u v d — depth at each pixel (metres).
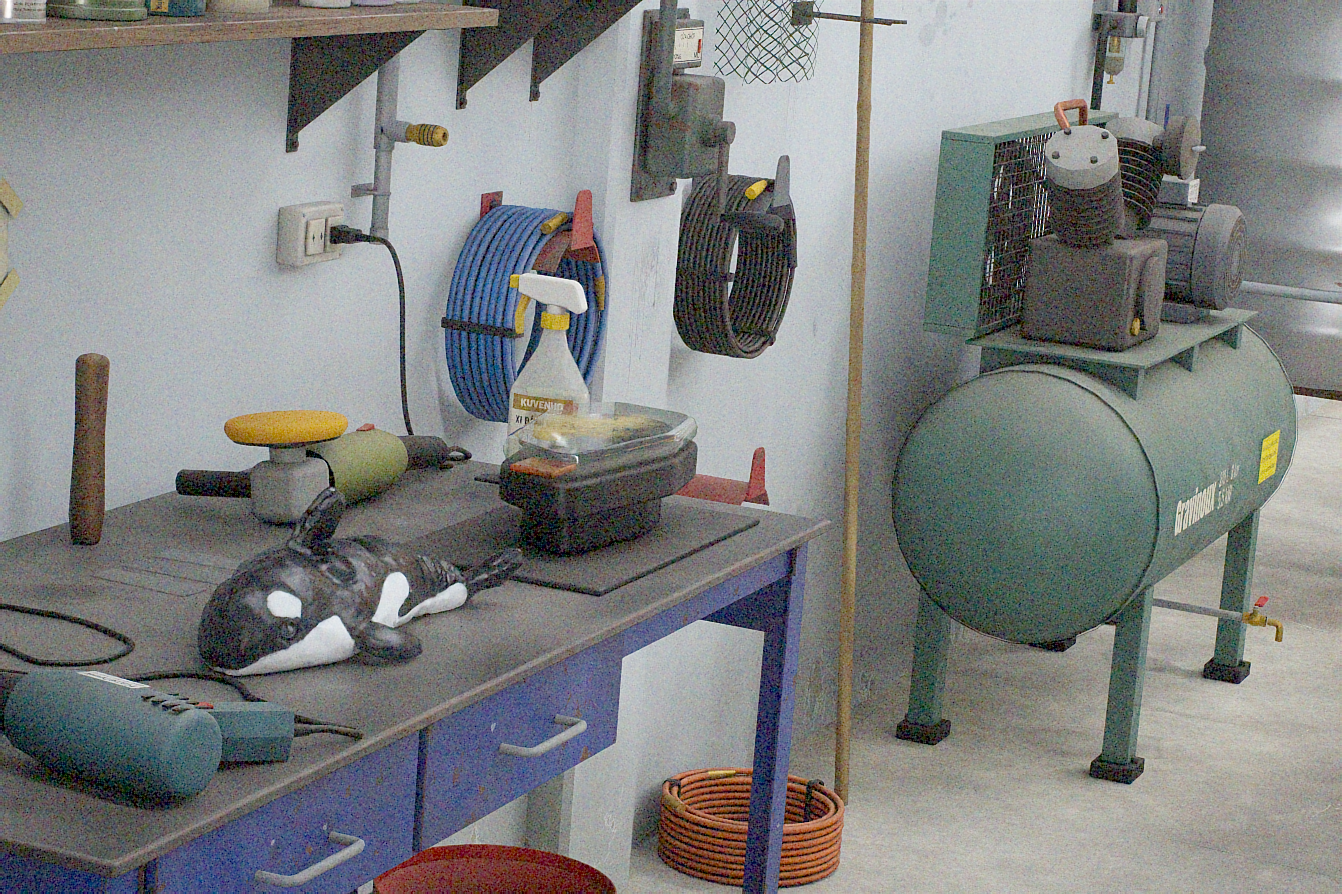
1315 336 7.275
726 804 5.173
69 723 2.446
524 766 2.974
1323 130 7.198
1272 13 7.232
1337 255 7.231
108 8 3.028
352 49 3.664
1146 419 5.540
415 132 3.838
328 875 2.636
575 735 2.985
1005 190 5.671
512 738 2.939
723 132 4.476
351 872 2.675
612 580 3.243
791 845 4.917
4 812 2.392
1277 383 6.350
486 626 3.051
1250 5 7.285
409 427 3.770
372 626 2.885
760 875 3.730
